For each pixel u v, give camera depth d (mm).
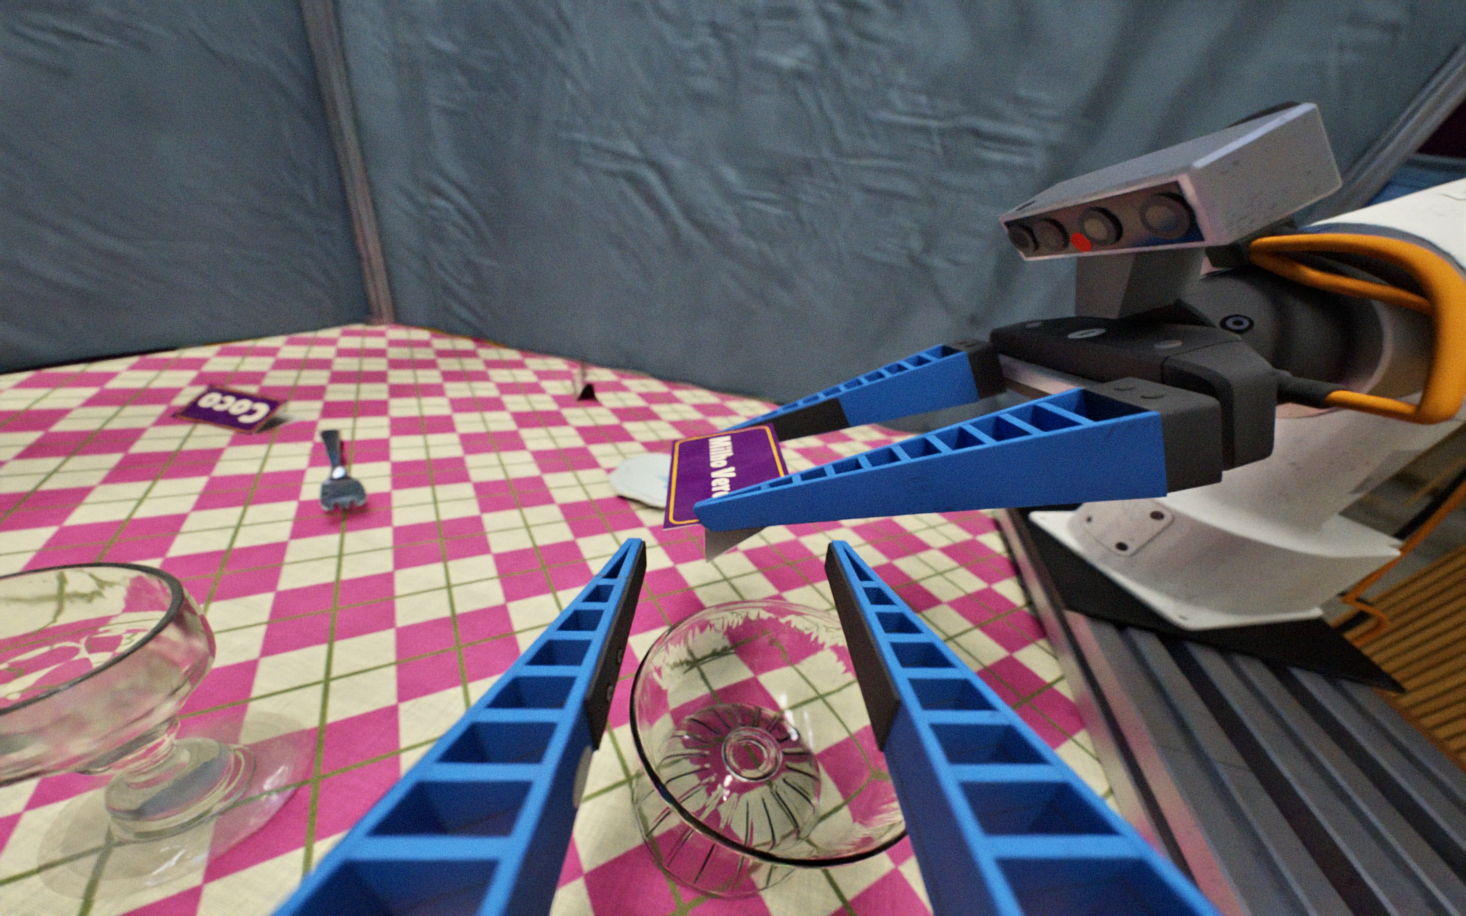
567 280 648
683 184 544
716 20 457
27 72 385
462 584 284
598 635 97
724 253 580
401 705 215
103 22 405
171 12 434
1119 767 229
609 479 398
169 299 515
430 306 732
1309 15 376
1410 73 381
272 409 410
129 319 496
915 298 565
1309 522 278
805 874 180
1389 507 2610
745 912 168
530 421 501
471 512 348
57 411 385
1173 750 215
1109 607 296
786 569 343
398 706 214
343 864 57
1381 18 365
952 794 66
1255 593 286
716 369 663
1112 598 305
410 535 316
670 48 487
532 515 355
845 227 538
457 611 266
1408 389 141
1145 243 131
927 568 370
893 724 87
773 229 554
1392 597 1238
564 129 546
